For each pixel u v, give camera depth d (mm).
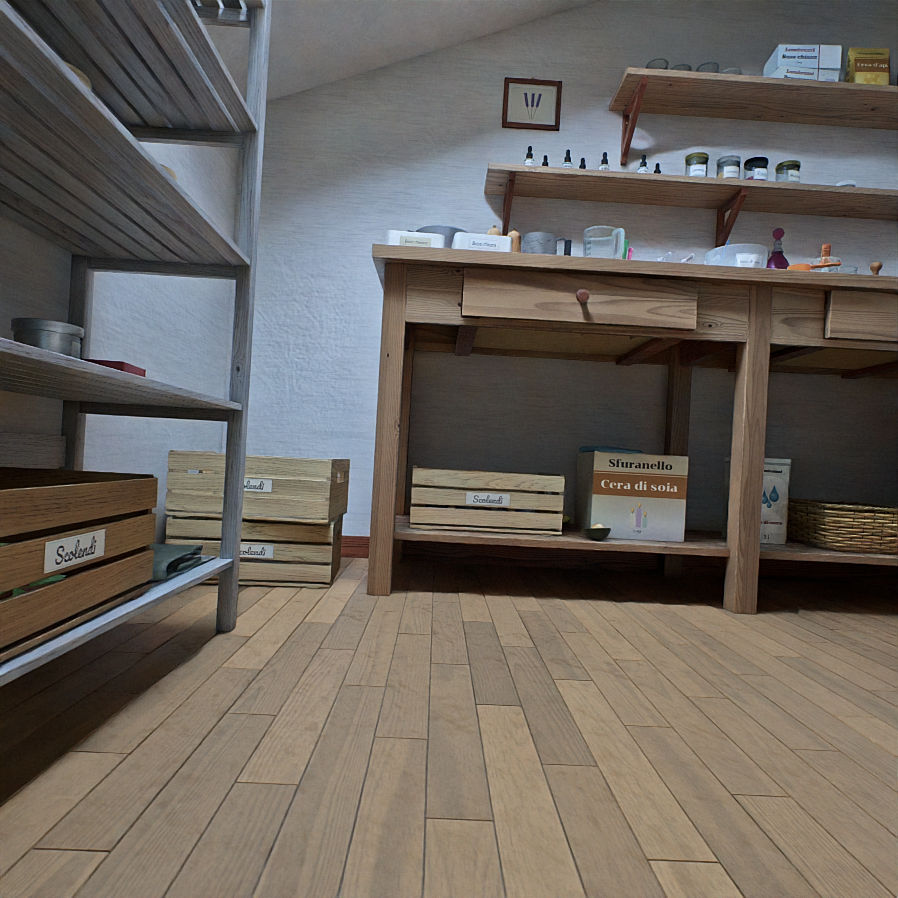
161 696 864
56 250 1159
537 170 1943
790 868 560
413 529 1664
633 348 1913
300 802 623
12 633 584
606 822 617
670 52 2147
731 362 2106
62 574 878
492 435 2126
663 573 2060
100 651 1034
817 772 749
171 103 1105
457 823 601
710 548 1608
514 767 718
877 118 2098
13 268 1047
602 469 1719
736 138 2151
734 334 1581
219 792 633
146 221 979
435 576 1852
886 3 2166
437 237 1571
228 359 2107
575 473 2132
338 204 2118
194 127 1205
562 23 2139
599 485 1719
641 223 2142
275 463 1576
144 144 1467
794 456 2150
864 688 1059
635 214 2142
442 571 1940
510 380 2129
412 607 1455
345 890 501
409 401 2041
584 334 1749
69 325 728
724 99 2039
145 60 985
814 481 2151
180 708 829
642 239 2142
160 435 1636
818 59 1998
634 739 811
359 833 577
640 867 550
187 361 1783
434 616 1383
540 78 2136
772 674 1108
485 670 1045
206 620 1252
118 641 1091
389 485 1554
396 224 2122
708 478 2143
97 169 809
